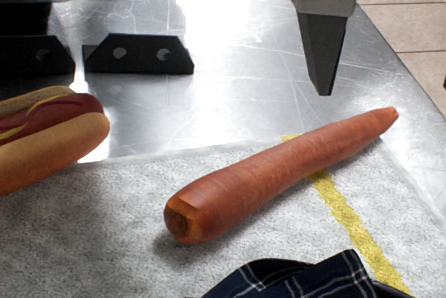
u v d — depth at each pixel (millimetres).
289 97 639
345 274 476
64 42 652
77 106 543
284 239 532
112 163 560
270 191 534
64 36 657
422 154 612
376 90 658
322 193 565
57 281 488
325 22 430
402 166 593
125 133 589
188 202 502
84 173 551
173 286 496
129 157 566
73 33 662
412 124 635
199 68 650
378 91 658
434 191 587
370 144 606
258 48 677
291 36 695
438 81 2376
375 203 564
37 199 530
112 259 504
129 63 632
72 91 562
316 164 562
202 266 509
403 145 617
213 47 671
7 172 508
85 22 674
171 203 506
